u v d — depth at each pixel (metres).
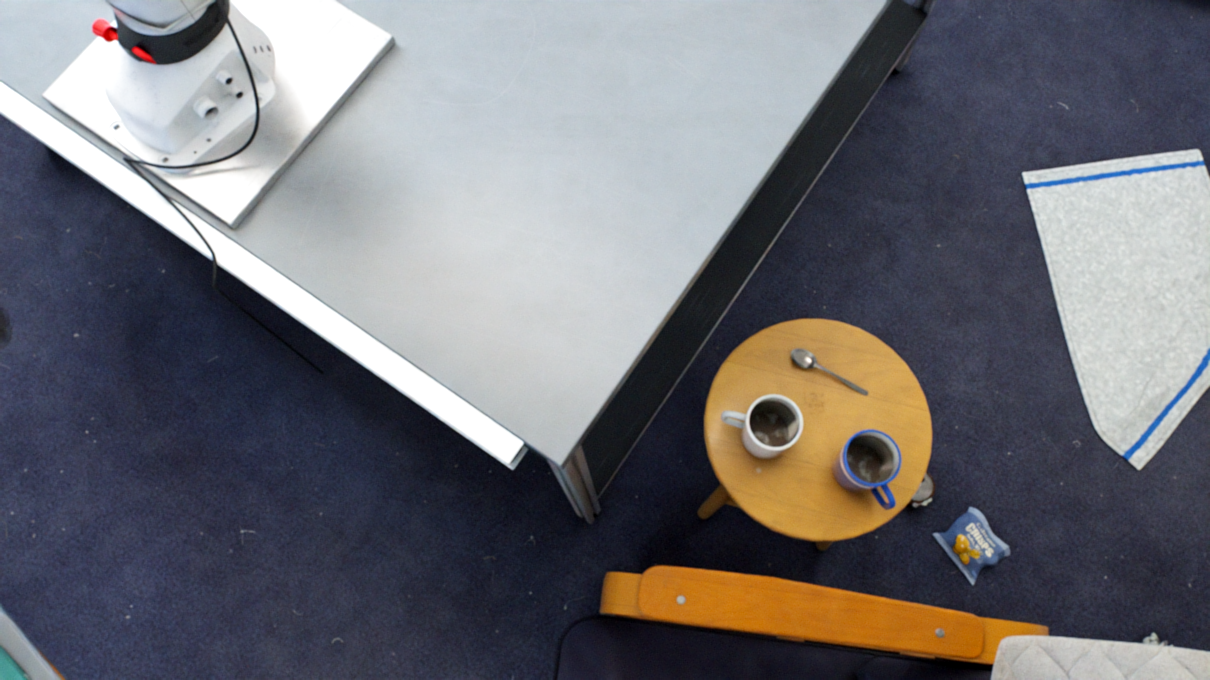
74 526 1.847
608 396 1.046
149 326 1.965
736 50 1.172
